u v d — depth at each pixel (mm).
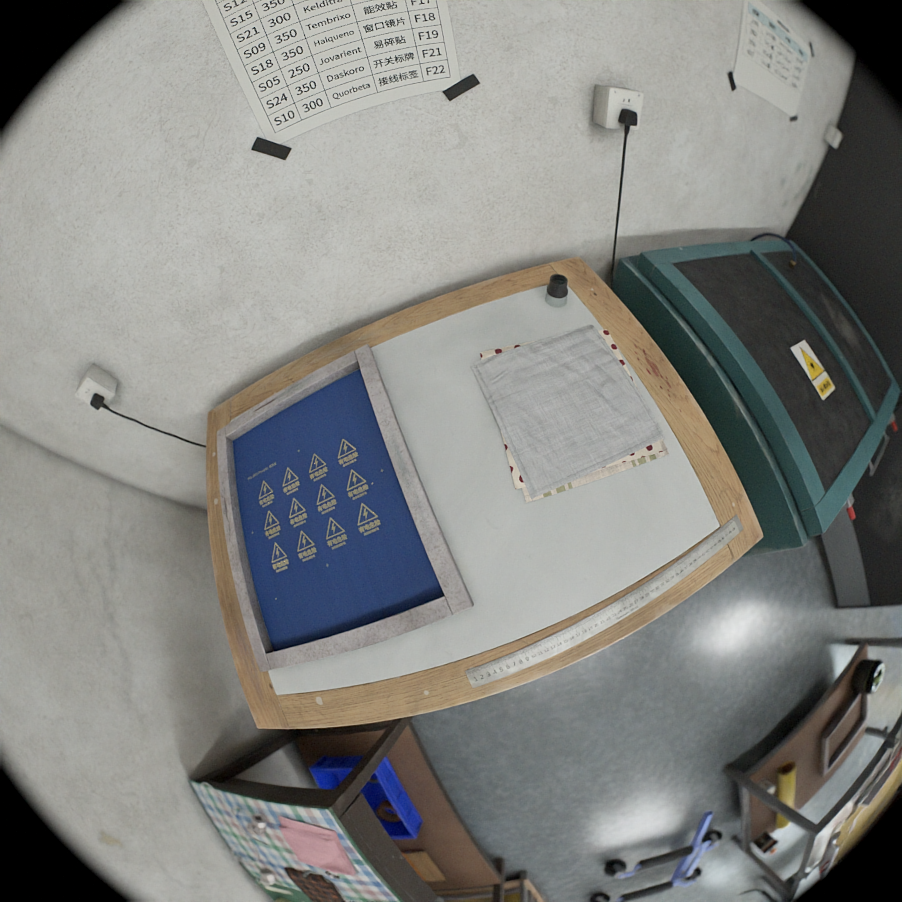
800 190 453
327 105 242
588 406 500
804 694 670
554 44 203
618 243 672
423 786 766
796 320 486
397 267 570
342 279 544
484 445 504
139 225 236
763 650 875
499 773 901
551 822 742
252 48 108
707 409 587
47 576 273
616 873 427
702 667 935
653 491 441
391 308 662
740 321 501
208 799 310
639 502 439
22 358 184
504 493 473
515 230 573
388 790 680
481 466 493
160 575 719
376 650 409
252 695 387
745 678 848
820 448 376
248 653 418
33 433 303
